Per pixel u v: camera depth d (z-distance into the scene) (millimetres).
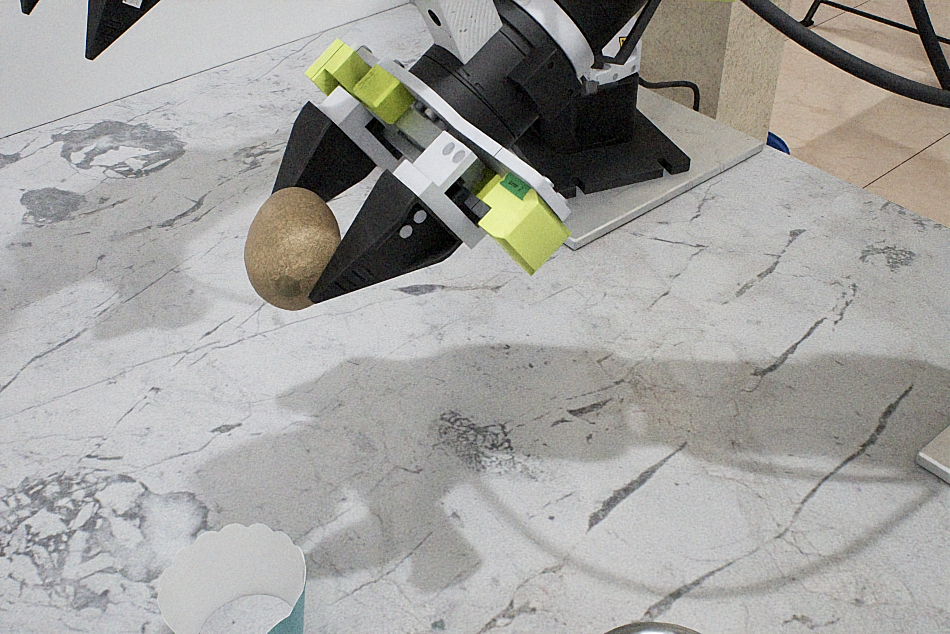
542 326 711
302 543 567
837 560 549
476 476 603
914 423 627
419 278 758
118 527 580
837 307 718
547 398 654
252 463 616
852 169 2374
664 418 636
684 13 1487
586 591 537
